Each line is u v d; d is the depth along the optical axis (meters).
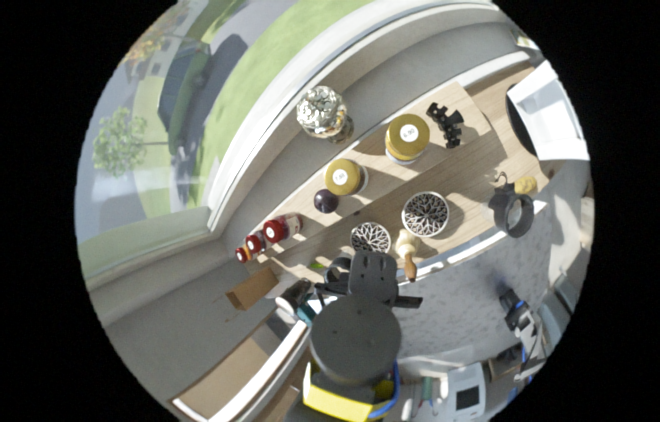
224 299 0.986
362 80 0.271
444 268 0.283
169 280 0.405
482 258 0.232
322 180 0.328
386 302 0.167
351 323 0.076
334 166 0.207
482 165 0.225
